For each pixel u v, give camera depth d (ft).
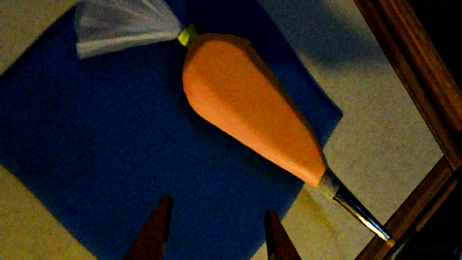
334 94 1.578
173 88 1.387
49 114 1.261
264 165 1.457
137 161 1.325
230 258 1.382
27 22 1.272
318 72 1.567
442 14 4.869
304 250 1.471
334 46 1.601
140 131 1.338
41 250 1.217
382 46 1.674
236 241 1.394
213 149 1.406
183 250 1.339
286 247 0.803
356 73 1.619
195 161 1.383
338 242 1.515
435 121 1.713
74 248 1.244
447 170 1.704
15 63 1.245
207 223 1.373
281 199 1.460
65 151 1.262
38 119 1.249
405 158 1.646
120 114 1.325
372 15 1.673
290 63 1.528
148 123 1.349
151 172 1.335
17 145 1.223
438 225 4.526
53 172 1.243
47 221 1.230
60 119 1.269
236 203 1.410
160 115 1.364
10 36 1.253
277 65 1.510
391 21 1.678
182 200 1.356
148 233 0.732
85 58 1.310
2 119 1.218
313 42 1.574
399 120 1.657
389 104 1.650
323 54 1.582
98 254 1.257
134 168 1.320
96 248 1.258
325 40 1.592
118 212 1.290
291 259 0.778
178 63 1.401
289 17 1.554
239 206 1.412
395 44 1.693
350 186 1.556
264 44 1.505
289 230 1.462
